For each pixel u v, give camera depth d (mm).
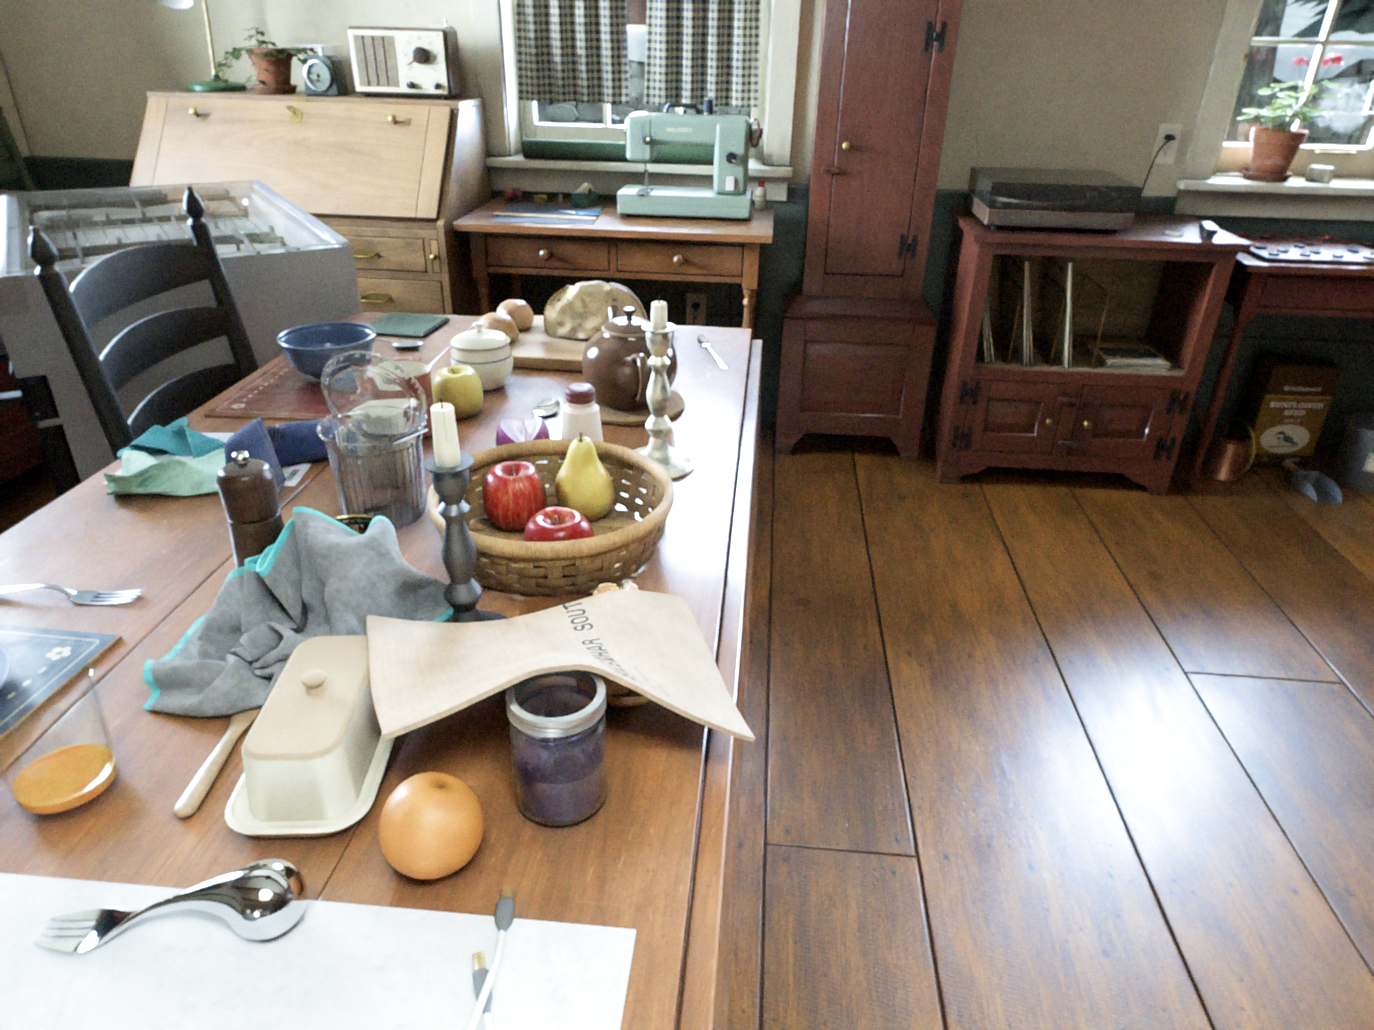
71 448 1713
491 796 710
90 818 683
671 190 2830
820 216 2816
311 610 856
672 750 759
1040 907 1535
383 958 585
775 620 2262
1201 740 1908
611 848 667
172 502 1127
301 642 797
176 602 935
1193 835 1682
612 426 1368
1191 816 1722
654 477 1080
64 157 3184
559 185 3068
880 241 2834
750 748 1858
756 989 1394
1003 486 2958
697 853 694
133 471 1174
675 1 2850
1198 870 1611
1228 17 2681
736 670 891
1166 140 2853
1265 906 1548
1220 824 1707
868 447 3213
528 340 1657
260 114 2743
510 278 3246
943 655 2149
